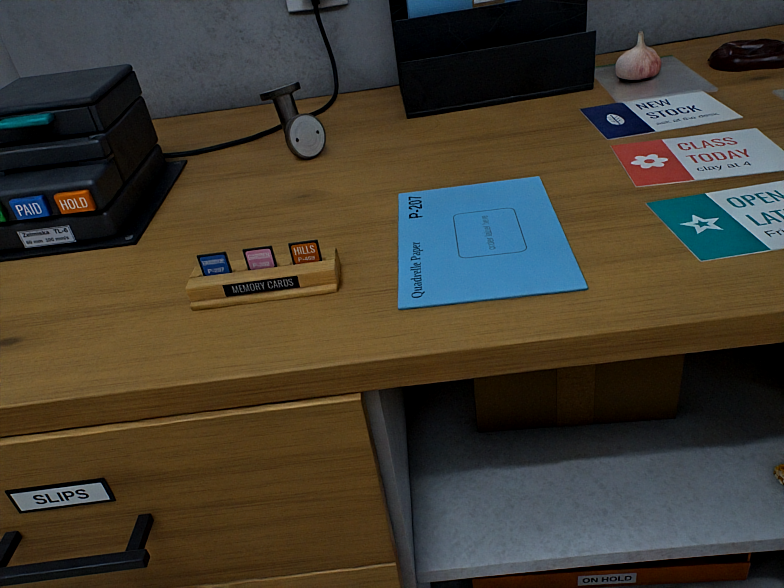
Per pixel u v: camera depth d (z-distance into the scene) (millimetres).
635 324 432
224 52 935
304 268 514
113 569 480
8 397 461
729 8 922
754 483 648
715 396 748
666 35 939
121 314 532
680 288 459
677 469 673
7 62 954
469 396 801
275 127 861
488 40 824
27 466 479
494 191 620
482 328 451
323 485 500
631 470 679
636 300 454
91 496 496
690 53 890
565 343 435
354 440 474
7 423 461
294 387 451
